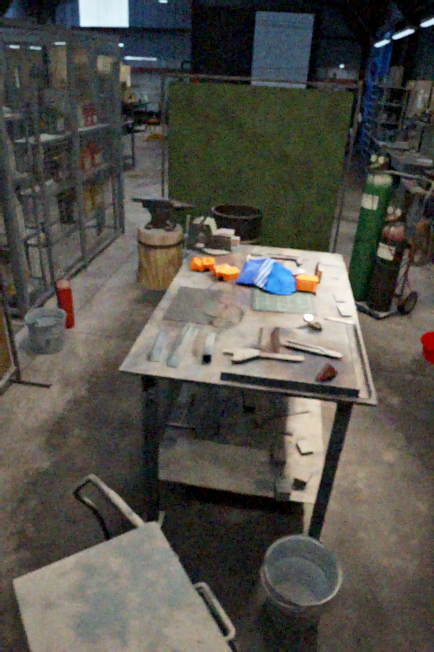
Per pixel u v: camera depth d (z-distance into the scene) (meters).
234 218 4.045
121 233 5.777
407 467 2.508
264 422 2.426
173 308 2.103
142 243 4.255
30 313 3.326
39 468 2.378
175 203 4.176
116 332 3.648
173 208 4.187
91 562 1.099
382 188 3.774
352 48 15.725
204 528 2.114
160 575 1.080
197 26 16.481
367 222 3.932
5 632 1.653
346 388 1.571
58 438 2.581
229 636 0.980
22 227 3.485
